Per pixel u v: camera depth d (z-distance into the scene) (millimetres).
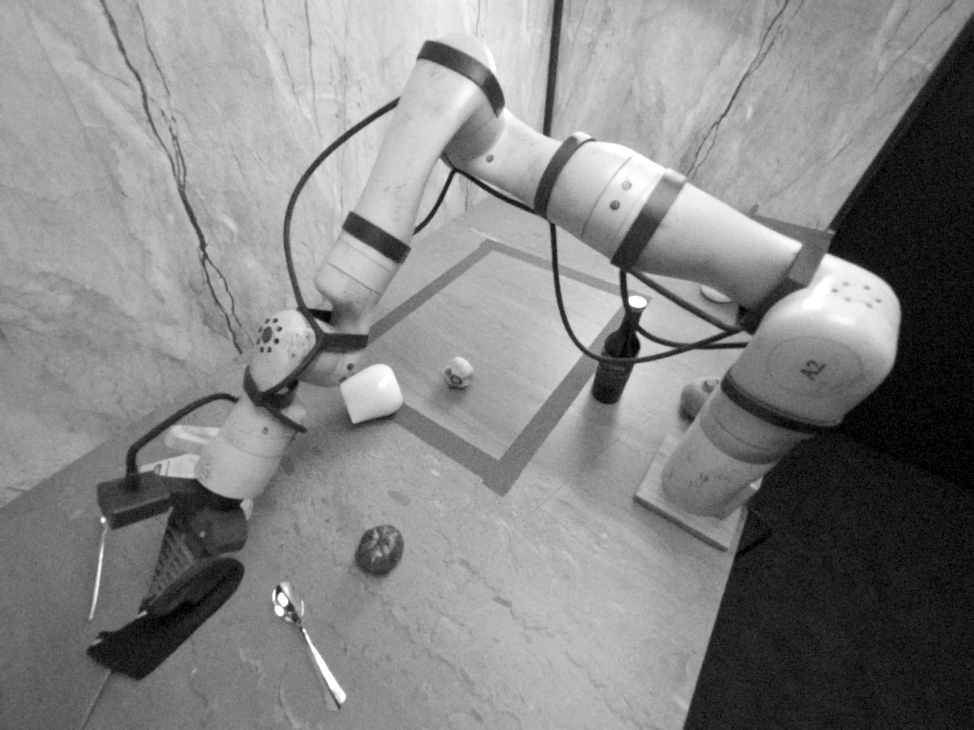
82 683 439
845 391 319
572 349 768
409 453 622
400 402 637
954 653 1064
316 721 414
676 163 1141
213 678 439
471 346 778
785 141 975
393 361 754
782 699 1006
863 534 1270
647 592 488
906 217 1047
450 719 413
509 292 890
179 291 639
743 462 426
